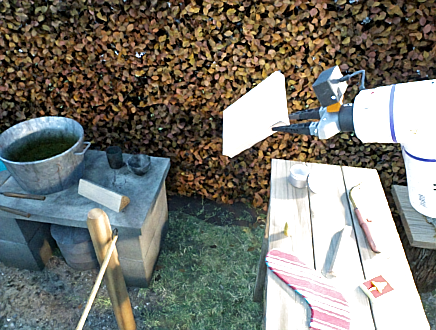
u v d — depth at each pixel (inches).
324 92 23.64
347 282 34.07
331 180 46.10
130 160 68.52
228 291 71.33
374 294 32.53
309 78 65.10
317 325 30.35
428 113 20.58
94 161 71.82
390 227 39.73
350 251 37.02
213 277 73.88
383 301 32.52
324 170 47.74
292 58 62.78
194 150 82.69
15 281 72.69
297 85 70.06
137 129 80.79
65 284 72.25
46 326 65.29
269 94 29.44
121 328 54.35
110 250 40.45
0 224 66.02
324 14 57.59
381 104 22.18
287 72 66.48
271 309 31.80
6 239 68.92
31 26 67.92
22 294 70.38
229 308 68.43
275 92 28.83
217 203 88.92
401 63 59.55
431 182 23.02
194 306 68.69
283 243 37.78
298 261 35.62
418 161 22.80
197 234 83.07
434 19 63.78
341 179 46.28
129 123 80.57
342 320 30.73
